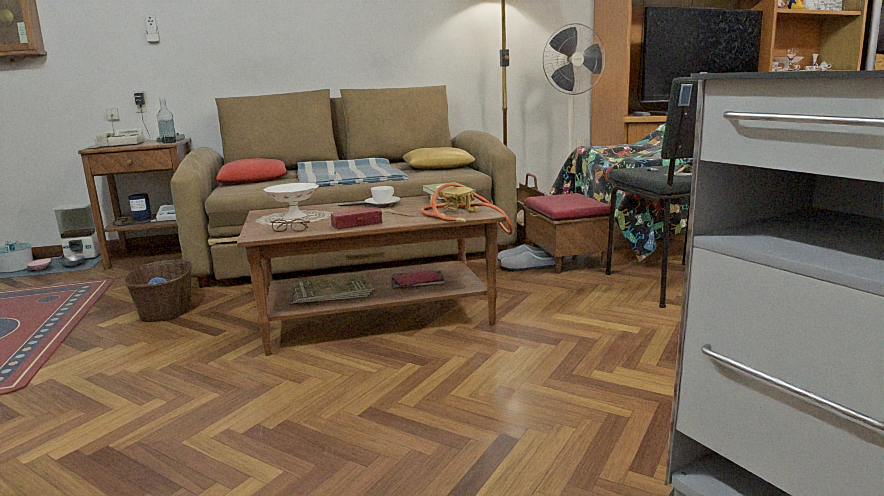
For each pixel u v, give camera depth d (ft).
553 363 6.014
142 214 10.332
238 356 6.439
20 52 9.407
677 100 6.584
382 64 11.360
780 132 2.680
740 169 3.306
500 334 6.761
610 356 6.109
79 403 5.515
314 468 4.475
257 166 9.259
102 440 4.899
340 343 6.684
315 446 4.757
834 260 2.704
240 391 5.677
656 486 4.112
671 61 11.491
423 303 7.814
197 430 5.027
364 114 10.650
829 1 12.830
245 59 10.729
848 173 2.444
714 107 2.963
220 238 8.494
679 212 8.937
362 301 6.734
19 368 6.235
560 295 7.904
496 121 12.231
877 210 3.457
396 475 4.364
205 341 6.858
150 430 5.040
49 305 8.182
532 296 7.910
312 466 4.500
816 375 2.722
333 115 11.070
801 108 2.572
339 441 4.816
